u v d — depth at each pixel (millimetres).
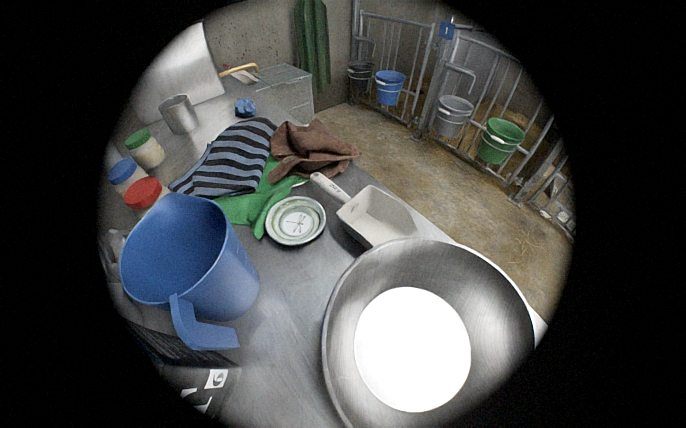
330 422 195
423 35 2512
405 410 198
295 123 545
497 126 1338
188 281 261
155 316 257
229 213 353
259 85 1405
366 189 331
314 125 452
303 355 238
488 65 1989
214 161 420
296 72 1545
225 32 1315
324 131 428
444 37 1307
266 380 220
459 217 1459
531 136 1870
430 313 261
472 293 239
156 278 208
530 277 1170
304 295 282
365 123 2210
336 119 2263
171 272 234
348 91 2431
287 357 236
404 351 236
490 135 1234
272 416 197
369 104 2293
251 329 255
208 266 293
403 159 1845
